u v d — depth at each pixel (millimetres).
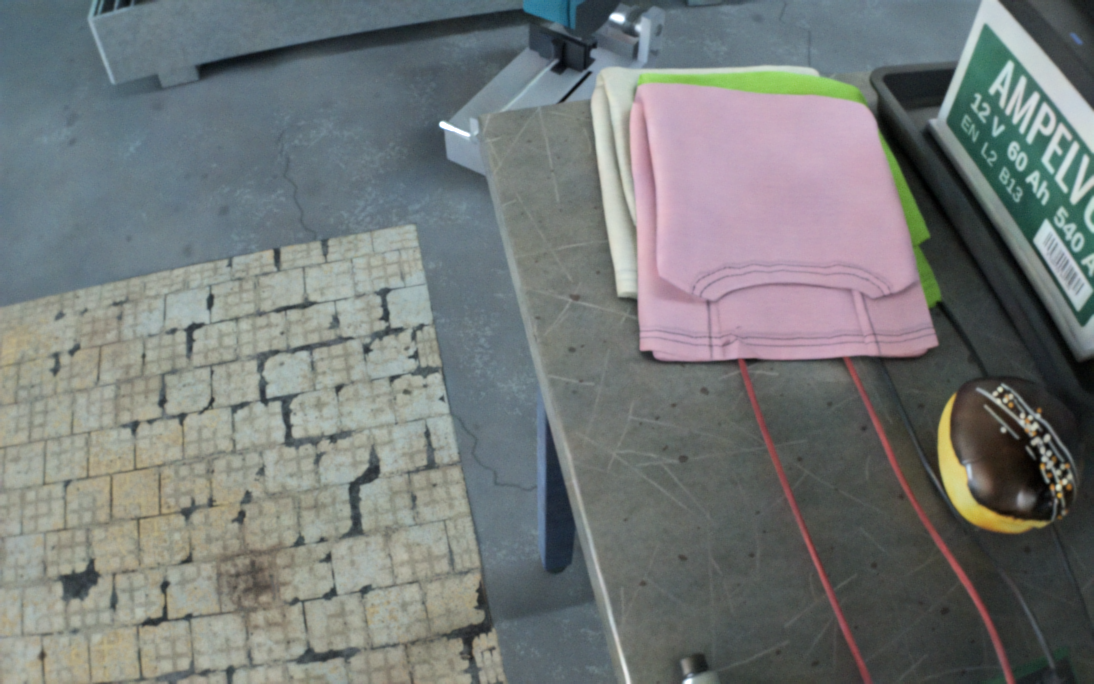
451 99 2000
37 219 1800
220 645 1302
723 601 476
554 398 546
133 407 1539
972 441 475
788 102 656
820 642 462
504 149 665
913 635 462
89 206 1818
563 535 1254
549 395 551
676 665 455
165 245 1753
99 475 1460
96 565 1364
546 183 646
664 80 663
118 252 1743
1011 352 570
